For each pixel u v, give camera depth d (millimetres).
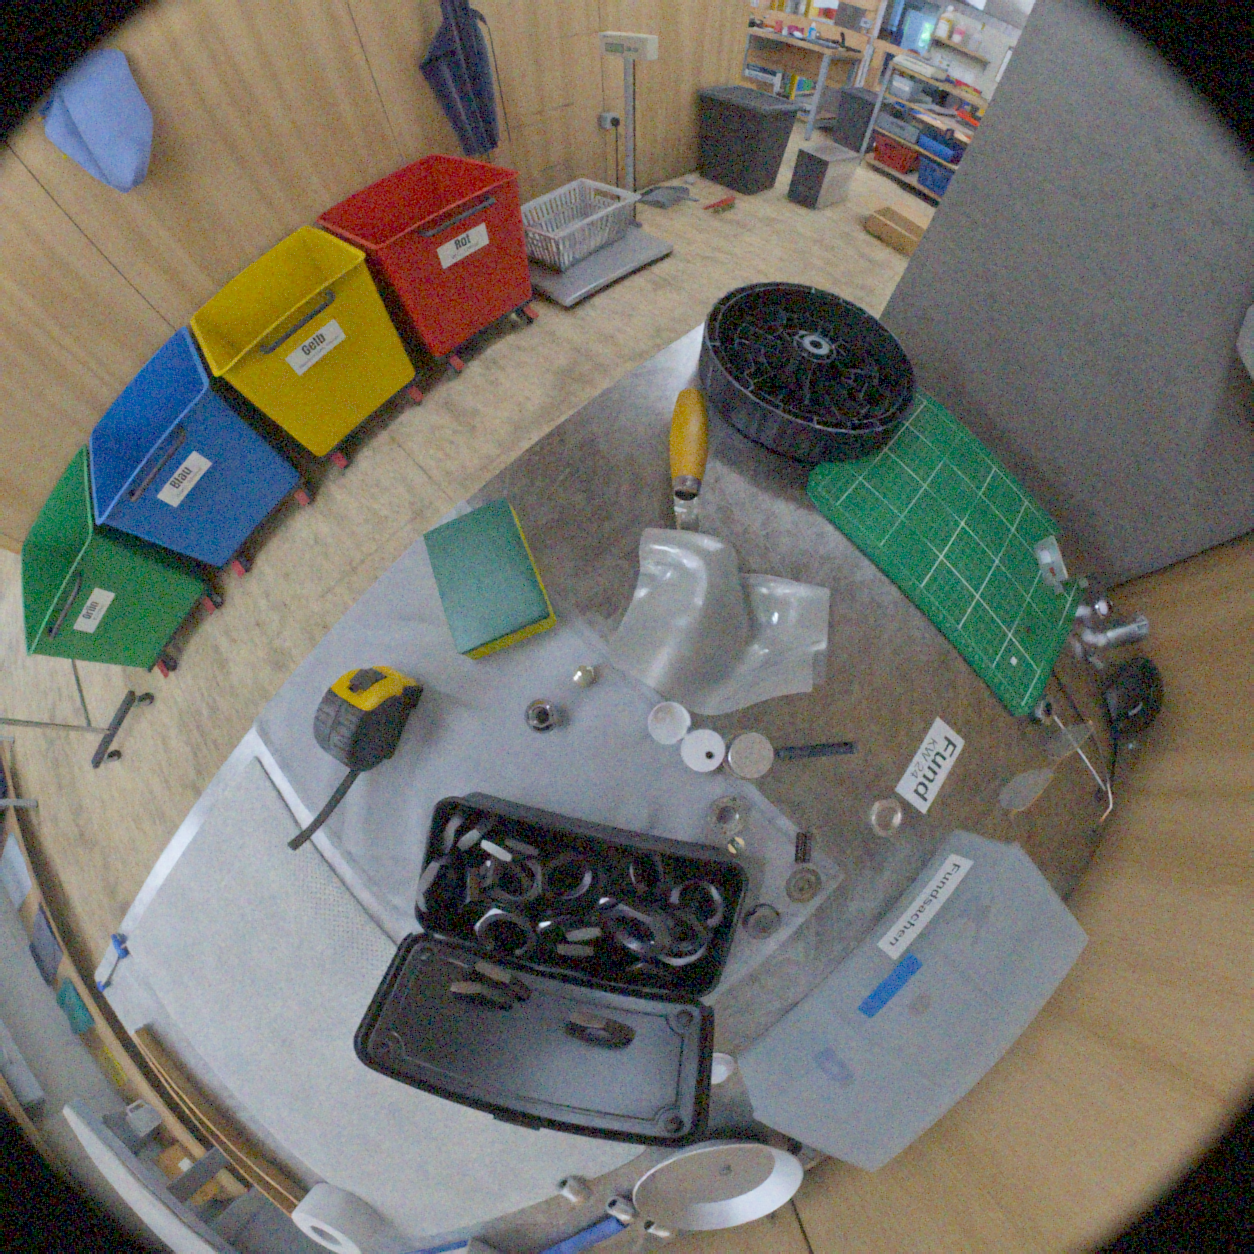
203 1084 219
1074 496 469
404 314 1150
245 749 314
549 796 307
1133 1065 91
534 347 1463
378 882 291
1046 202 223
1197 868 154
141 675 1221
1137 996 132
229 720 1185
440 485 1342
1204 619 276
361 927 280
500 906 251
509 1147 229
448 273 1053
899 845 292
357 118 712
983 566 336
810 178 1549
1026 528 345
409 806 305
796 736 314
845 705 317
